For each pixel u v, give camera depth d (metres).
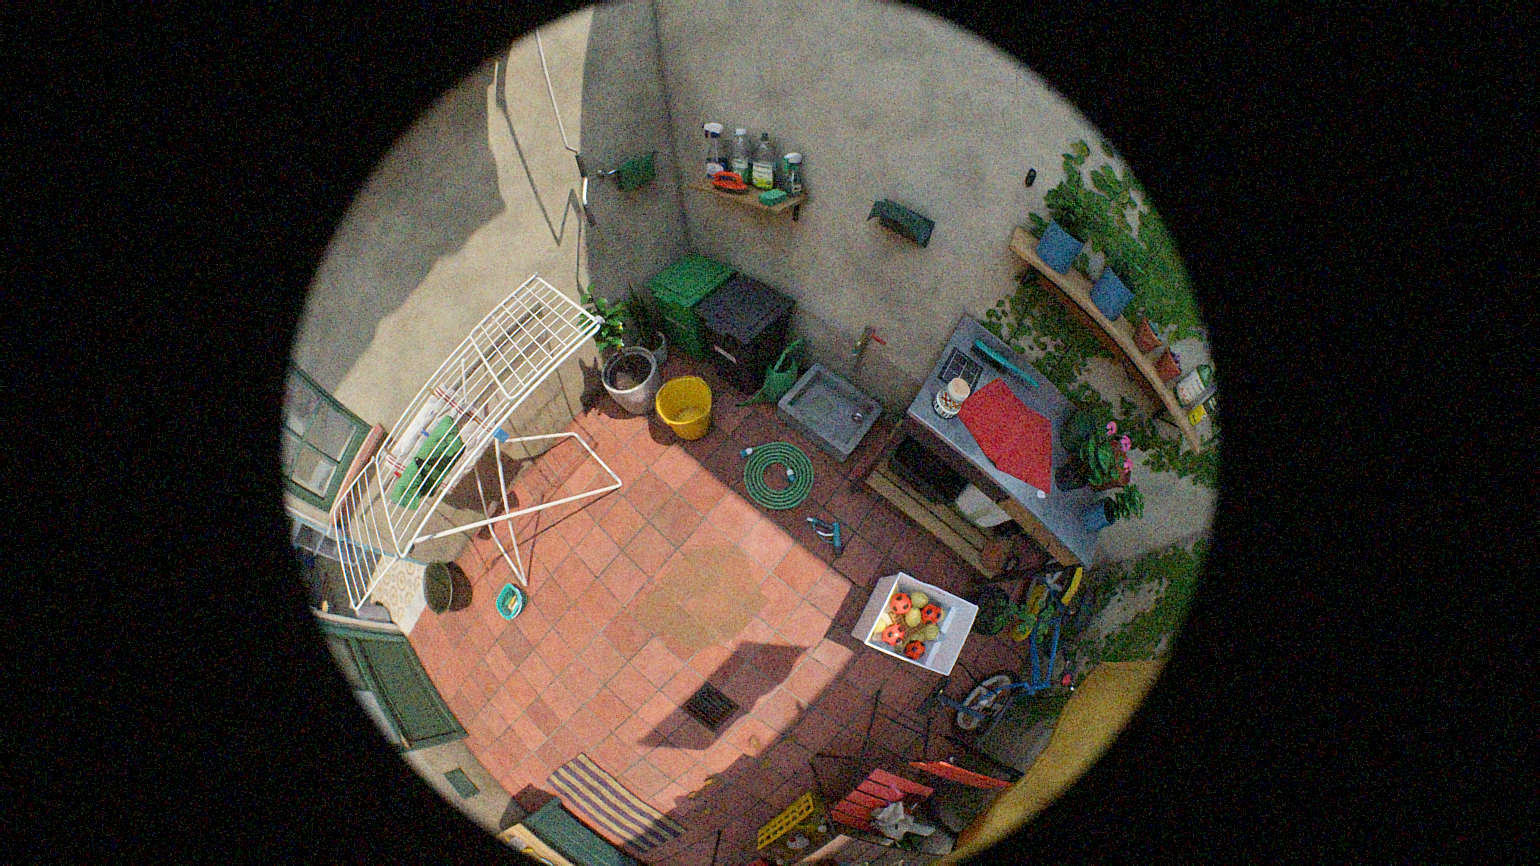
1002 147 0.458
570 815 0.869
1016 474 0.841
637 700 1.271
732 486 1.711
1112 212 0.332
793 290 1.536
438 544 1.352
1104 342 0.602
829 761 1.118
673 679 1.326
